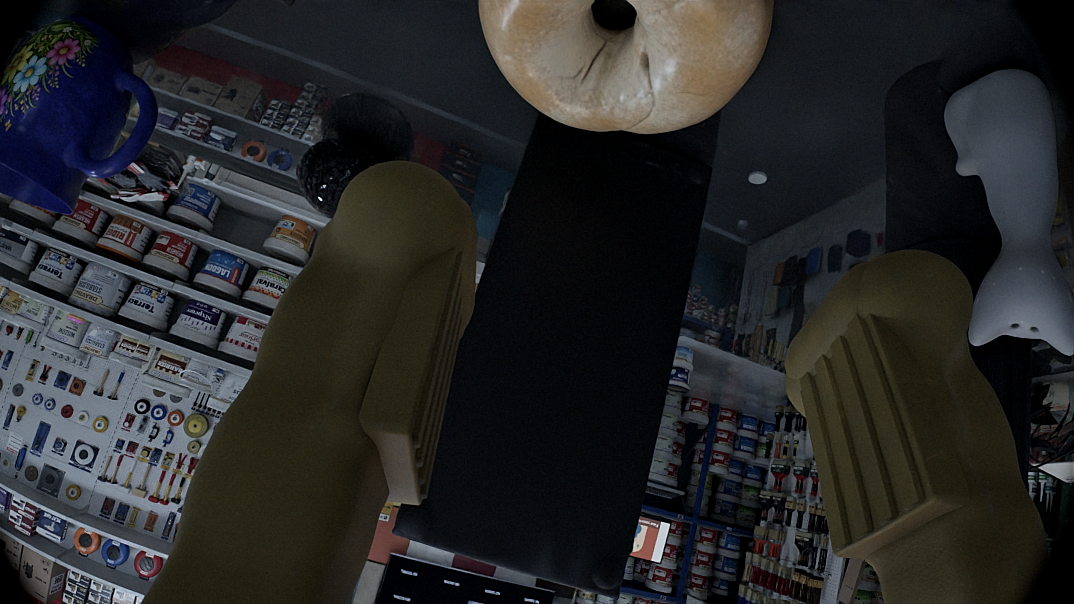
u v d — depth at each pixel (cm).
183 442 461.3
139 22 30.3
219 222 344.7
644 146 28.1
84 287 276.0
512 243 25.4
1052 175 15.5
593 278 25.5
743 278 42.9
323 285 6.3
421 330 5.9
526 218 25.9
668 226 27.0
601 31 21.0
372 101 33.3
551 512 22.3
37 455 416.1
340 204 6.7
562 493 22.6
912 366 6.4
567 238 25.9
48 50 26.2
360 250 6.4
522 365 23.8
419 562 398.6
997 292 15.6
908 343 6.6
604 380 24.2
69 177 29.1
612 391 24.1
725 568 533.5
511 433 22.9
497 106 30.5
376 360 5.6
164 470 450.8
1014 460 5.7
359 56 29.3
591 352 24.5
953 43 17.8
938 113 21.3
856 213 30.2
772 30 20.4
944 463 5.4
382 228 6.3
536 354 24.1
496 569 418.8
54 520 387.7
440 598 395.2
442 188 6.7
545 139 27.3
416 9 24.7
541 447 23.0
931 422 5.8
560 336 24.5
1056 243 25.7
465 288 7.8
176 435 460.7
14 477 404.1
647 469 23.4
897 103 21.6
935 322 6.4
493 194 41.0
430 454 6.4
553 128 27.6
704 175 28.0
